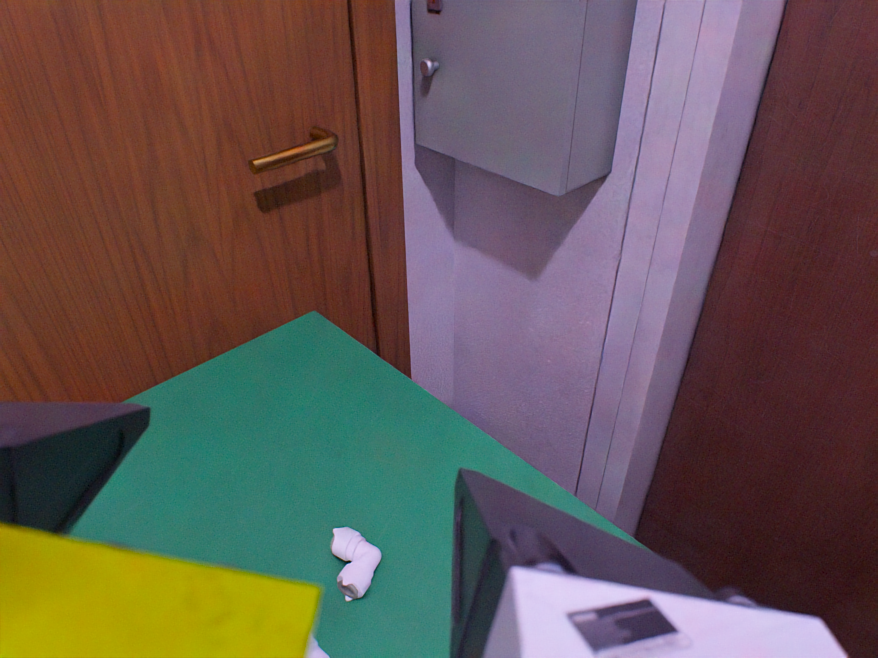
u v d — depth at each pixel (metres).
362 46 0.789
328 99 0.797
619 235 0.850
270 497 0.559
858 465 0.839
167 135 0.673
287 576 0.494
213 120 0.702
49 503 0.101
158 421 0.638
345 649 0.446
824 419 0.849
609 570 0.088
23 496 0.093
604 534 0.108
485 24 0.724
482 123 0.793
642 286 0.843
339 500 0.556
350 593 0.476
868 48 0.641
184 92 0.666
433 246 1.084
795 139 0.731
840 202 0.723
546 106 0.710
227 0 0.656
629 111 0.763
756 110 0.754
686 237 0.765
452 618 0.111
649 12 0.693
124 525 0.533
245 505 0.551
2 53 0.539
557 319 1.007
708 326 0.926
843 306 0.769
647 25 0.701
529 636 0.067
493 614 0.081
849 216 0.722
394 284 1.025
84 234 0.655
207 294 0.793
